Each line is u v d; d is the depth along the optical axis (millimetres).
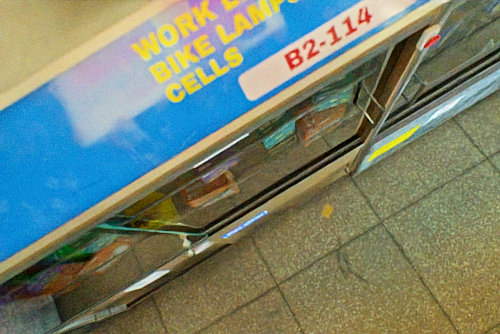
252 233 1658
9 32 377
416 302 1462
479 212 1513
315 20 411
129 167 435
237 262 1634
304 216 1638
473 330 1401
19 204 417
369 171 1641
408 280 1489
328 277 1548
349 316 1491
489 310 1409
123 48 367
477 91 1272
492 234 1481
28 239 443
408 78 677
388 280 1503
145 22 361
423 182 1586
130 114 403
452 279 1462
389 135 1079
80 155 409
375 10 427
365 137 1031
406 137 1348
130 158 429
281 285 1573
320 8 406
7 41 374
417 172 1602
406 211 1565
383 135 1082
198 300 1618
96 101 385
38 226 438
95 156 415
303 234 1616
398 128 1080
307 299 1538
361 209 1601
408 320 1449
